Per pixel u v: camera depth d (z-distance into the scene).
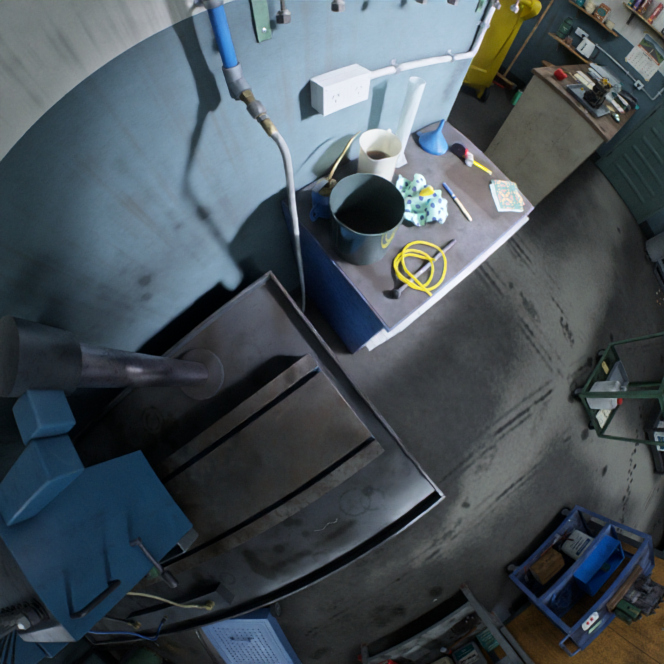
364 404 0.727
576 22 0.919
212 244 0.724
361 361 1.563
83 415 0.895
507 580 1.264
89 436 0.687
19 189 0.216
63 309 0.468
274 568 0.631
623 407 1.493
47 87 0.146
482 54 1.492
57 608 0.120
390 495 0.680
